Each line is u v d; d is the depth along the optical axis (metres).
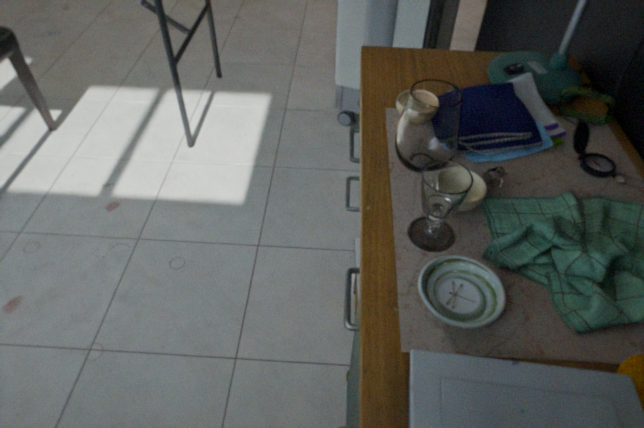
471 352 0.489
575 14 0.797
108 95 2.372
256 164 2.021
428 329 0.507
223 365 1.381
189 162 2.023
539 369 0.432
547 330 0.509
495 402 0.407
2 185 1.894
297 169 2.004
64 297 1.531
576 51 0.974
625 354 0.492
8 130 2.150
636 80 0.771
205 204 1.845
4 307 1.499
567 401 0.409
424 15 1.636
